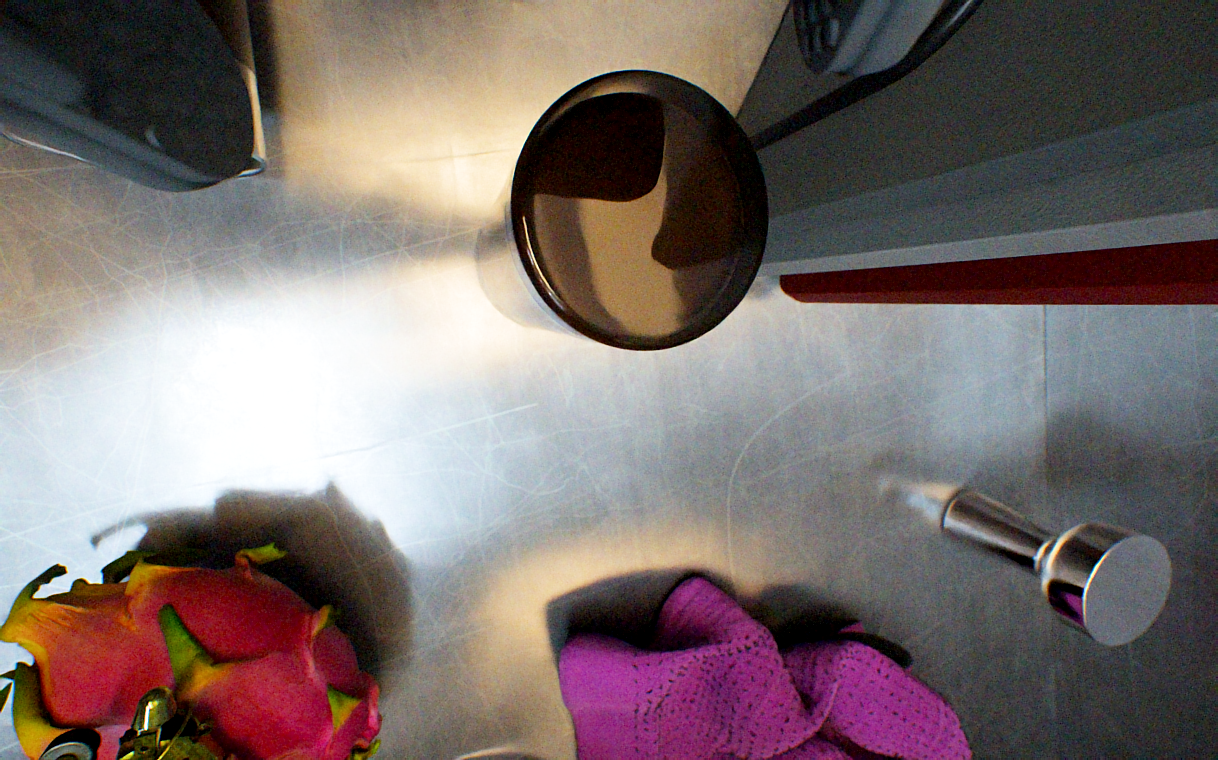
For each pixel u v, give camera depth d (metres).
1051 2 0.111
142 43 0.068
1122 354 0.304
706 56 0.256
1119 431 0.313
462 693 0.264
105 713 0.157
